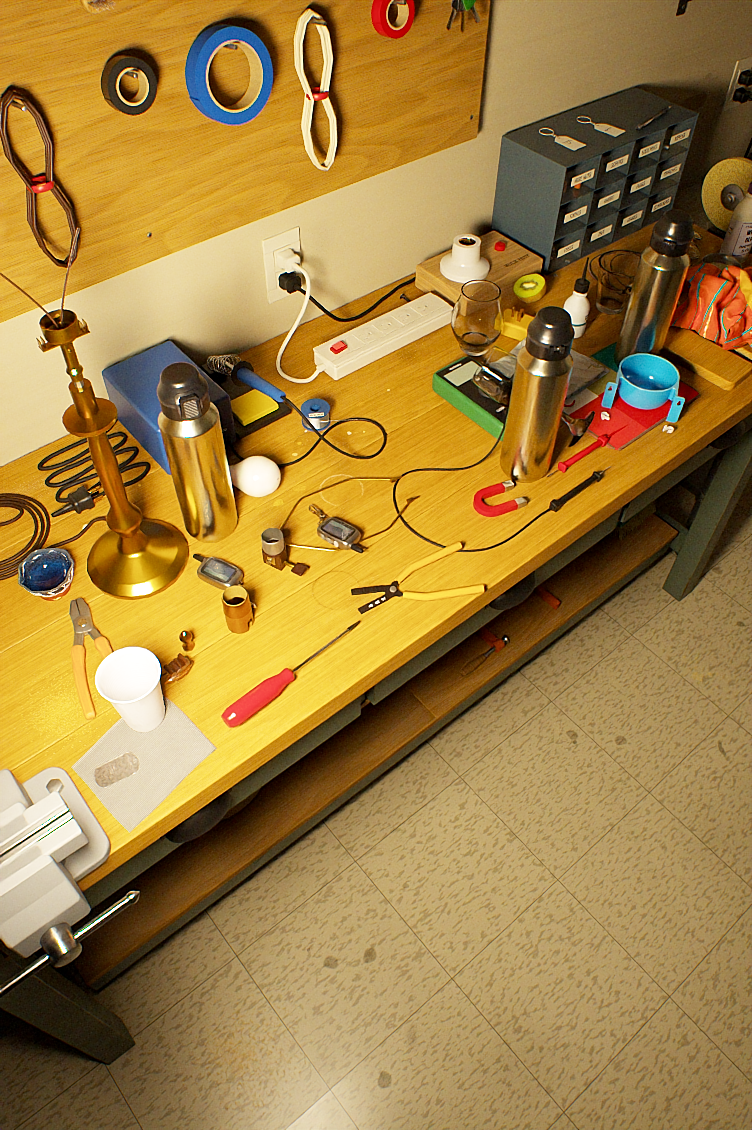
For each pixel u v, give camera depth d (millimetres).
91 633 1010
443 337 1412
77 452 1226
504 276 1453
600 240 1617
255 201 1186
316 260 1374
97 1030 1332
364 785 1702
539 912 1679
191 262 1216
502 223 1557
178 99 1013
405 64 1202
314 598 1062
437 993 1581
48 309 1111
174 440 966
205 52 956
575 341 1411
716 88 1818
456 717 1960
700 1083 1482
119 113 976
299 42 1039
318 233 1340
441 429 1265
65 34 880
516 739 1926
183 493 1041
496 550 1116
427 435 1257
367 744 1677
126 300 1184
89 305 1149
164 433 968
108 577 1055
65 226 1022
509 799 1833
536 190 1450
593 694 2003
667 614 2155
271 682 958
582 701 1991
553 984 1592
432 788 1848
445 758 1894
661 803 1829
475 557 1108
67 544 1114
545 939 1646
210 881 1499
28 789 879
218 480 1034
